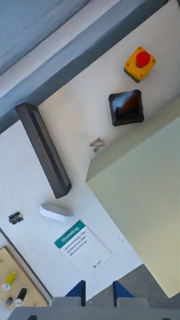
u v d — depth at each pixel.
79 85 0.638
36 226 0.689
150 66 0.577
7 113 0.701
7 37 0.386
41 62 0.466
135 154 0.319
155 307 1.491
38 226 0.688
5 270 0.693
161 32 0.615
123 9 0.497
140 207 0.327
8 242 0.699
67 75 0.748
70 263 0.697
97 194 0.328
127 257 0.688
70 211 0.664
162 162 0.319
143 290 1.482
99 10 0.451
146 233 0.331
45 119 0.652
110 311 0.135
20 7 0.346
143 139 0.333
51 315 0.133
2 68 0.458
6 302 0.693
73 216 0.681
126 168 0.322
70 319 0.129
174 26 0.612
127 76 0.630
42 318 0.131
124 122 0.619
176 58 0.620
